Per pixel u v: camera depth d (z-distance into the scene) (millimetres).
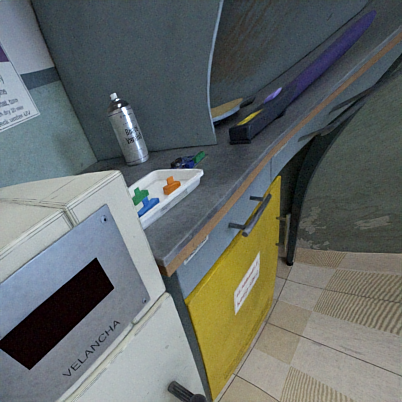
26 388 141
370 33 516
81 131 762
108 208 148
